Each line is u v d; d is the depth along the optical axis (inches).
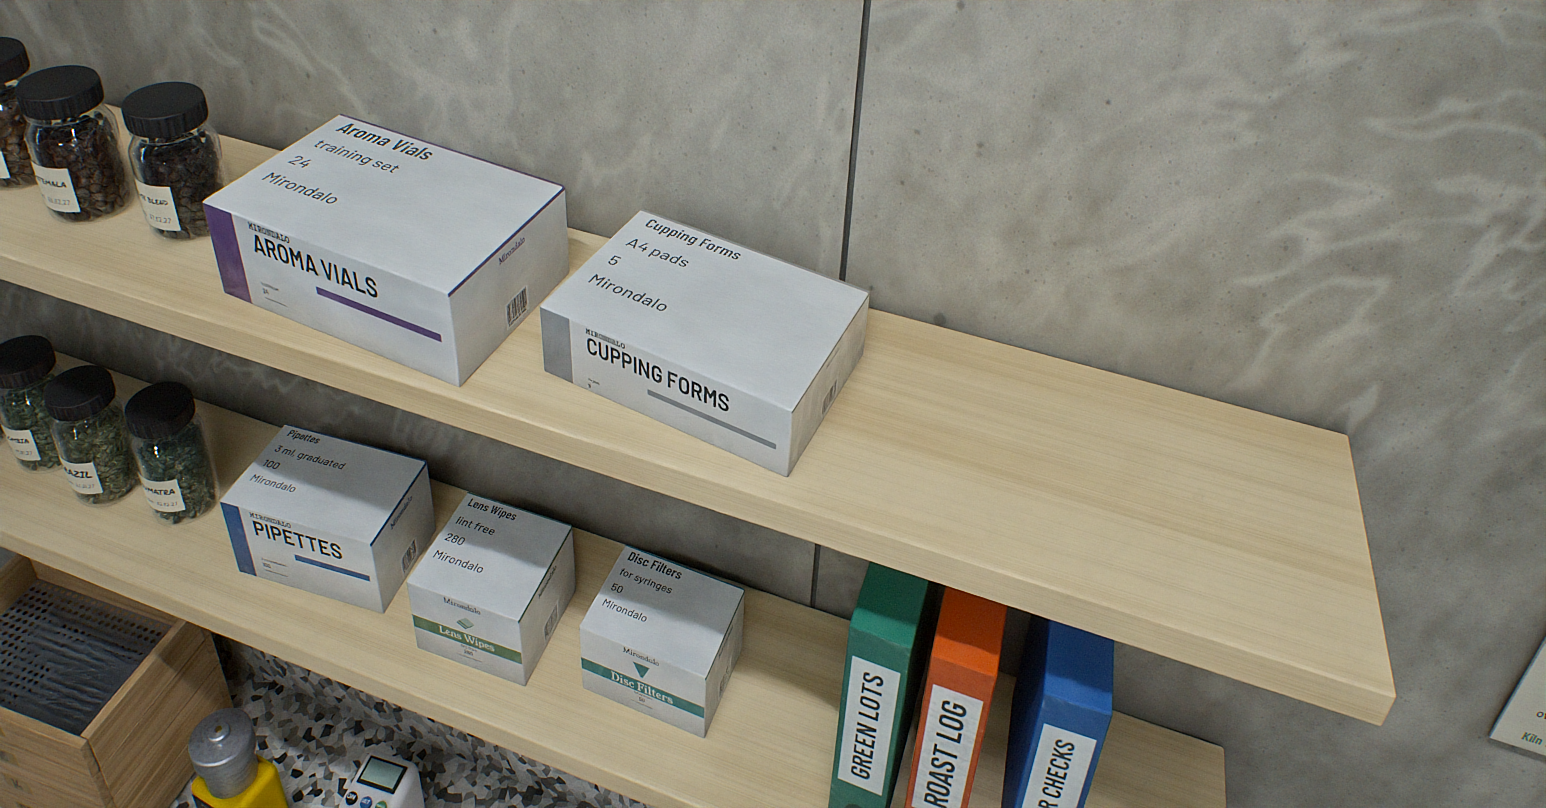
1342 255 29.74
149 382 50.86
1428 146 27.73
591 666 38.60
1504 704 34.66
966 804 32.88
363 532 39.89
